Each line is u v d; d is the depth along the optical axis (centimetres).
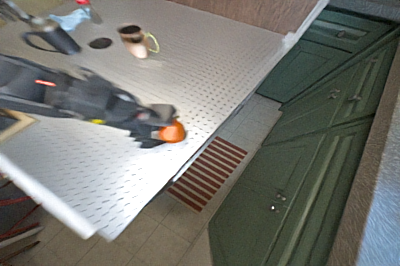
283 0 47.4
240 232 51.3
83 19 59.3
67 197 29.9
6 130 34.9
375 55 60.5
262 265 34.6
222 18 61.4
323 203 32.7
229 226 61.2
